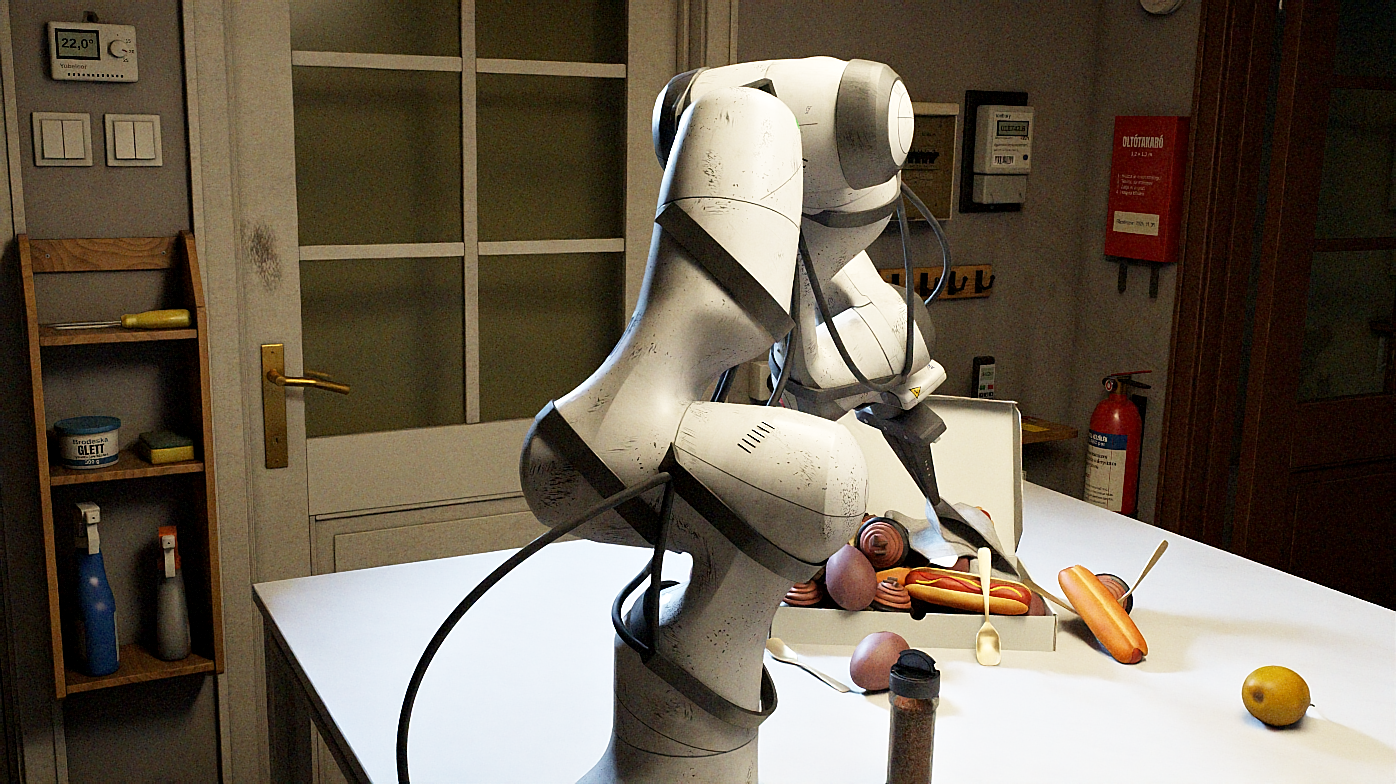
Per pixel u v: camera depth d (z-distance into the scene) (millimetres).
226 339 2215
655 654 944
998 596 1580
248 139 2260
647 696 966
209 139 2146
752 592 940
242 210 2276
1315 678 1528
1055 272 3074
